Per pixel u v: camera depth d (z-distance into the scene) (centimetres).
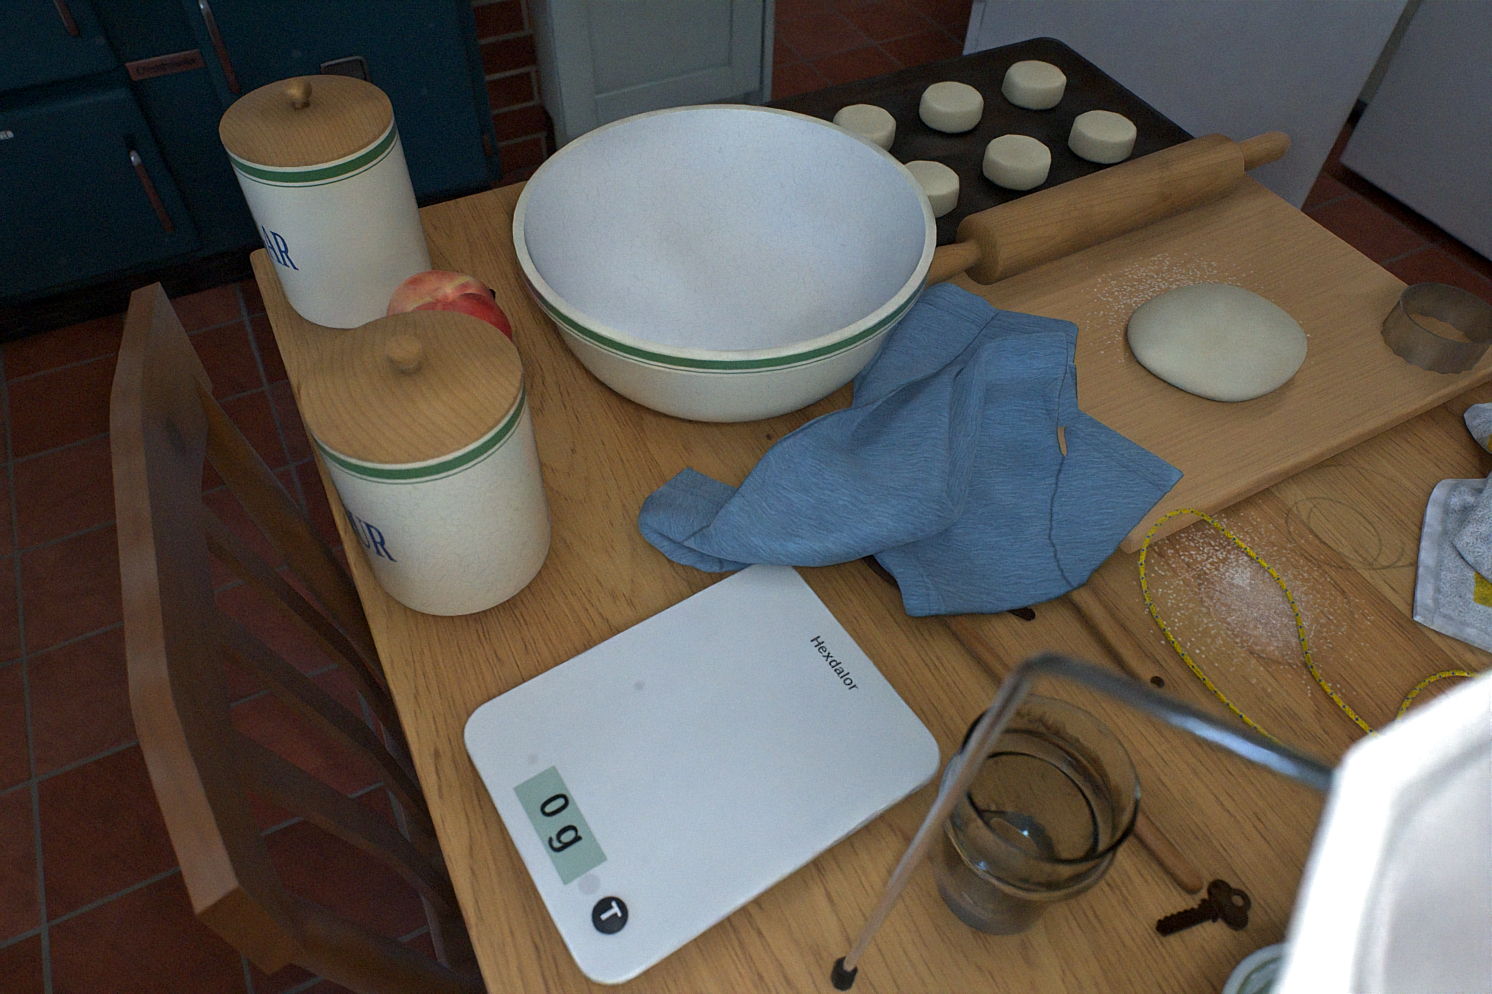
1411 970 25.9
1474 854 22.3
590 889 50.9
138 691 46.5
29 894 125.5
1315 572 66.6
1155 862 54.2
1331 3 156.0
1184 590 65.5
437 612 62.2
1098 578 65.9
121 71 162.3
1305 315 80.4
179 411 64.0
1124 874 53.8
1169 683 60.2
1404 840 17.8
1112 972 50.6
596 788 54.3
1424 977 26.0
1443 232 219.6
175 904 125.1
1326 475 72.1
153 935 122.7
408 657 61.2
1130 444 70.6
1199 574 66.3
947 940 51.4
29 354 186.4
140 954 121.3
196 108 171.1
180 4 159.6
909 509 63.4
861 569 66.0
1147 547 65.9
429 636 62.1
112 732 139.4
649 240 80.1
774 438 73.2
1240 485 68.9
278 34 165.3
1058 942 51.5
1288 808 56.3
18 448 171.8
